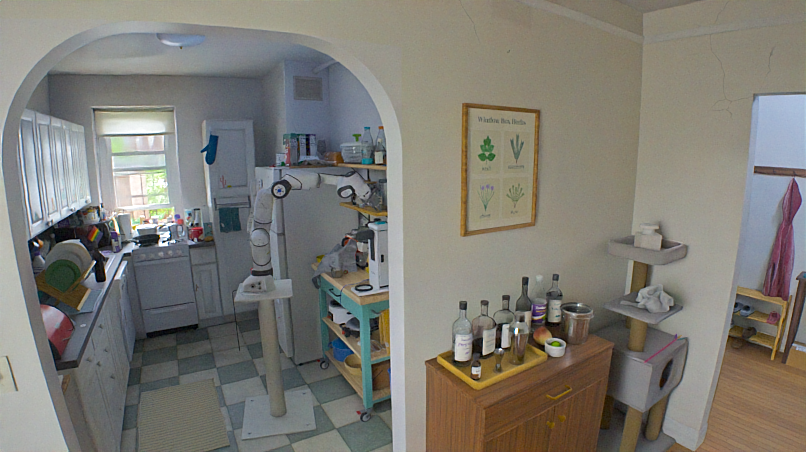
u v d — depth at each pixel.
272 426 2.488
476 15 1.554
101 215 3.566
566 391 1.572
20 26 0.815
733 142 1.881
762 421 2.312
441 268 1.657
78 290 2.221
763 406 2.466
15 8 0.799
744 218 1.912
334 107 3.703
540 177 1.896
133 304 3.506
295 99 3.619
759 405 2.485
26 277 0.949
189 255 3.869
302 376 3.125
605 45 2.030
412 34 1.418
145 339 3.635
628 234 2.425
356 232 2.331
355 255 3.109
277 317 3.337
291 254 3.093
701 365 2.113
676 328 2.236
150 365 3.171
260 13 1.136
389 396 2.650
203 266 3.834
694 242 2.112
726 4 1.796
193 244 3.715
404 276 1.565
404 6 1.382
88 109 3.539
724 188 1.947
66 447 1.002
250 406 2.689
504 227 1.787
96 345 1.994
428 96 1.495
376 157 2.667
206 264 3.850
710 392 2.094
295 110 3.646
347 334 2.771
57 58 0.940
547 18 1.769
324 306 3.138
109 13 0.926
